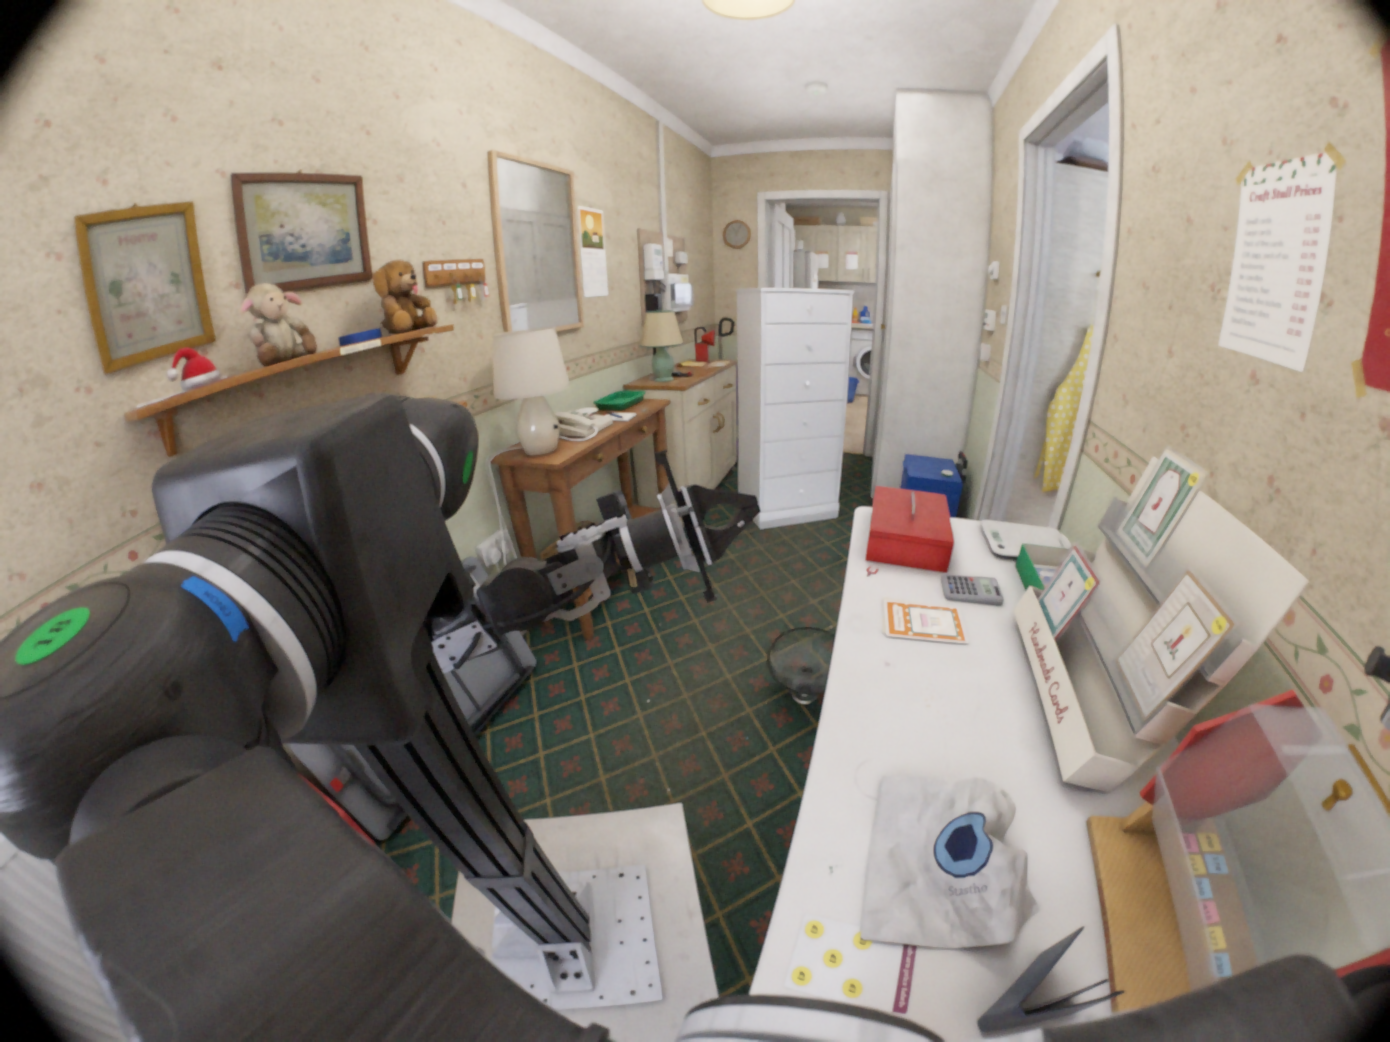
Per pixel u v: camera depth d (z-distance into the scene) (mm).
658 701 1566
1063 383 1785
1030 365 1731
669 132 2381
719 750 1378
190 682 84
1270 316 376
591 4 1117
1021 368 1741
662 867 652
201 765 69
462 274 1292
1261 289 385
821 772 540
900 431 2662
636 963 502
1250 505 439
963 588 851
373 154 885
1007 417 1863
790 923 374
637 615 1999
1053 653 591
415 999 52
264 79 541
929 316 2319
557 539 2064
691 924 565
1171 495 504
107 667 62
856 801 498
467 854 333
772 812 1176
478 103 1138
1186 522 464
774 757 1346
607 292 2133
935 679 667
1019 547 968
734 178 3068
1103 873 343
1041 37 962
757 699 1564
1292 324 337
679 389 2334
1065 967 278
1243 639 308
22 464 323
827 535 2584
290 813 68
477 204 1282
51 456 375
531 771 1291
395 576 213
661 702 1562
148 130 373
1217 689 336
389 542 211
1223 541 389
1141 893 308
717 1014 59
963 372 2387
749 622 1942
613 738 1420
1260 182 334
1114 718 486
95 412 448
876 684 669
